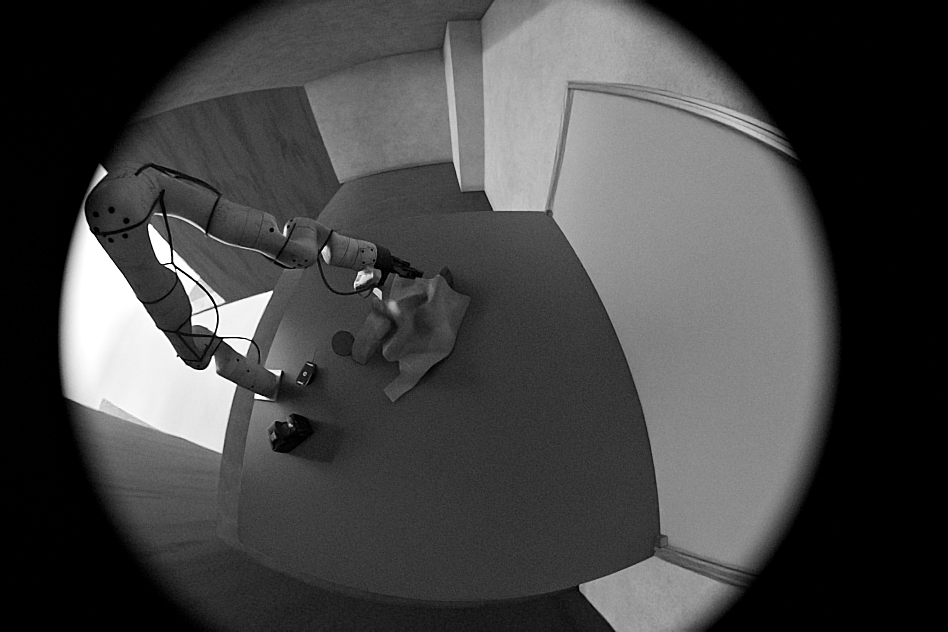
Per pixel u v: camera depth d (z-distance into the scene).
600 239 0.625
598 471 0.417
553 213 0.952
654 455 0.398
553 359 0.585
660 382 0.412
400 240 0.936
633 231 0.457
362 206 3.192
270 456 0.487
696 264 0.277
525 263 0.792
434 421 0.529
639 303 0.486
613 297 0.607
